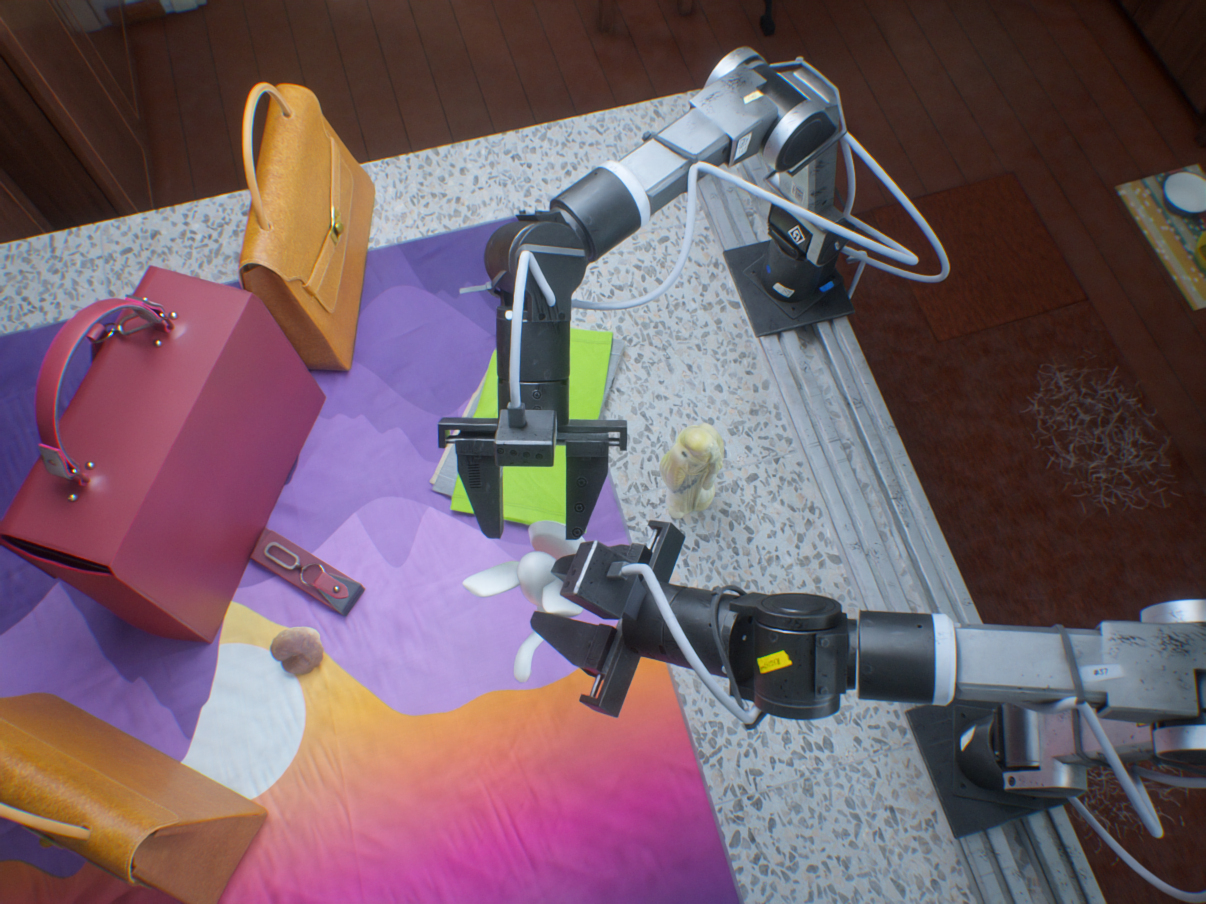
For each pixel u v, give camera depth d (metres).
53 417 0.796
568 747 1.029
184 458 0.910
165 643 1.071
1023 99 2.565
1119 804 1.870
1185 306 2.316
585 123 1.360
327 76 2.587
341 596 1.065
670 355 1.216
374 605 1.088
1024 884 0.943
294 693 1.050
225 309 0.941
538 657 1.066
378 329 1.228
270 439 1.070
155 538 0.899
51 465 0.826
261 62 2.605
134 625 1.049
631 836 0.995
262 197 1.047
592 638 0.726
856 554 1.072
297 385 1.101
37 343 1.218
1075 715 0.784
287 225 1.052
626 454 1.162
